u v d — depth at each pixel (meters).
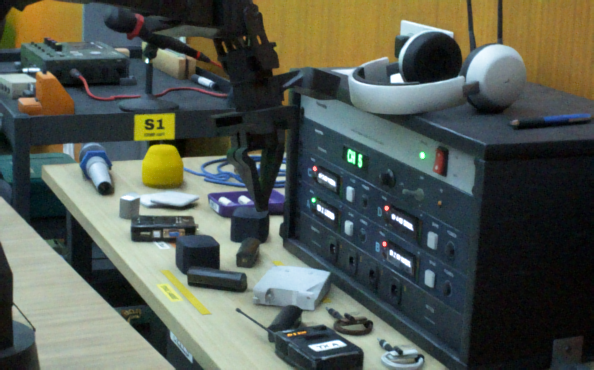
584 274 1.306
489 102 1.380
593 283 1.314
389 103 1.362
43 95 2.306
